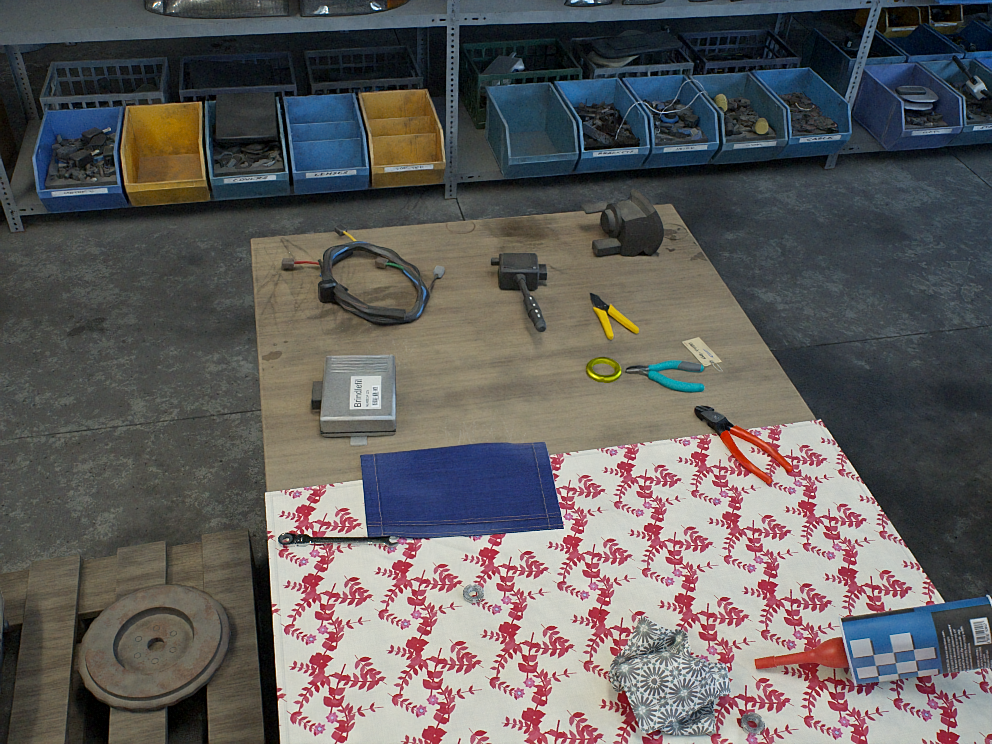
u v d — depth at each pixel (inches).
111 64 141.05
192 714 78.38
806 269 130.31
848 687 46.81
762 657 47.86
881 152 156.52
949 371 115.34
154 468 98.29
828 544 53.46
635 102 139.41
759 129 140.56
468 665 46.83
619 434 59.39
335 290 67.29
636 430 59.72
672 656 44.23
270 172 129.11
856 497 56.20
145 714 72.10
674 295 70.53
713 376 63.88
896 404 110.48
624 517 54.30
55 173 124.98
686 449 58.57
